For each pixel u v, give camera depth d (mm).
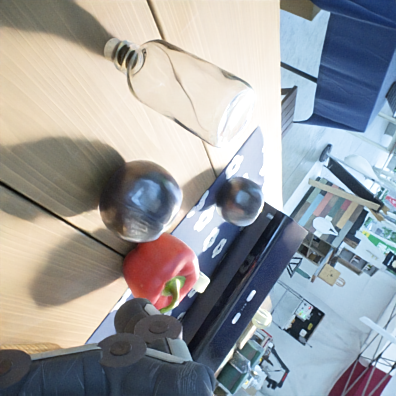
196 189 476
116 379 112
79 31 222
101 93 262
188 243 554
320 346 6877
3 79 201
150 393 109
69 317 392
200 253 624
